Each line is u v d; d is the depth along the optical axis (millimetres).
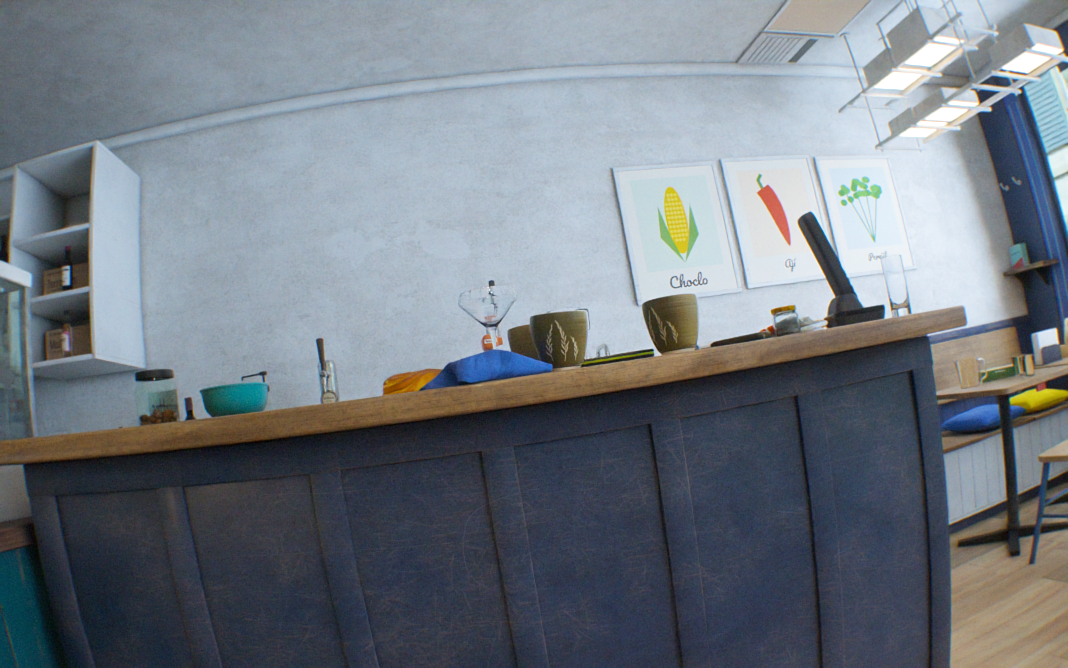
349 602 985
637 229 3264
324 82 3033
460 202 3185
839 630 1076
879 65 2954
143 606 938
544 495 1053
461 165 3210
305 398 2975
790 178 3418
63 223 2882
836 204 3437
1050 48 1956
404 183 3164
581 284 3206
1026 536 2407
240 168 3072
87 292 2405
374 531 1012
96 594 927
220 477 984
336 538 997
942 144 3635
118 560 943
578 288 3201
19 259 2422
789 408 1123
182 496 971
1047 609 1643
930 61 2794
